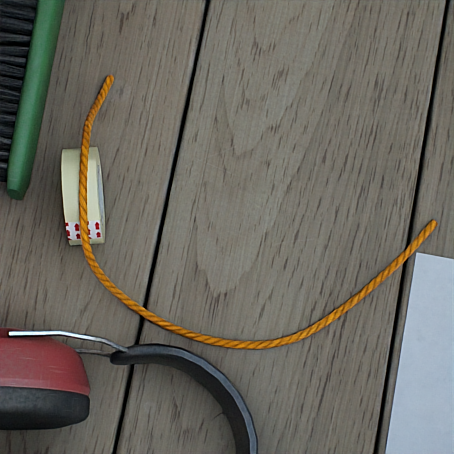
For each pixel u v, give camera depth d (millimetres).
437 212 751
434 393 724
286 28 777
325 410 722
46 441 716
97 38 774
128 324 732
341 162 757
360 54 774
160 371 726
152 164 756
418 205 752
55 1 743
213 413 721
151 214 748
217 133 761
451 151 760
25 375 648
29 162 729
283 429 719
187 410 721
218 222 748
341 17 780
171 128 761
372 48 775
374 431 720
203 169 755
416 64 773
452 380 726
